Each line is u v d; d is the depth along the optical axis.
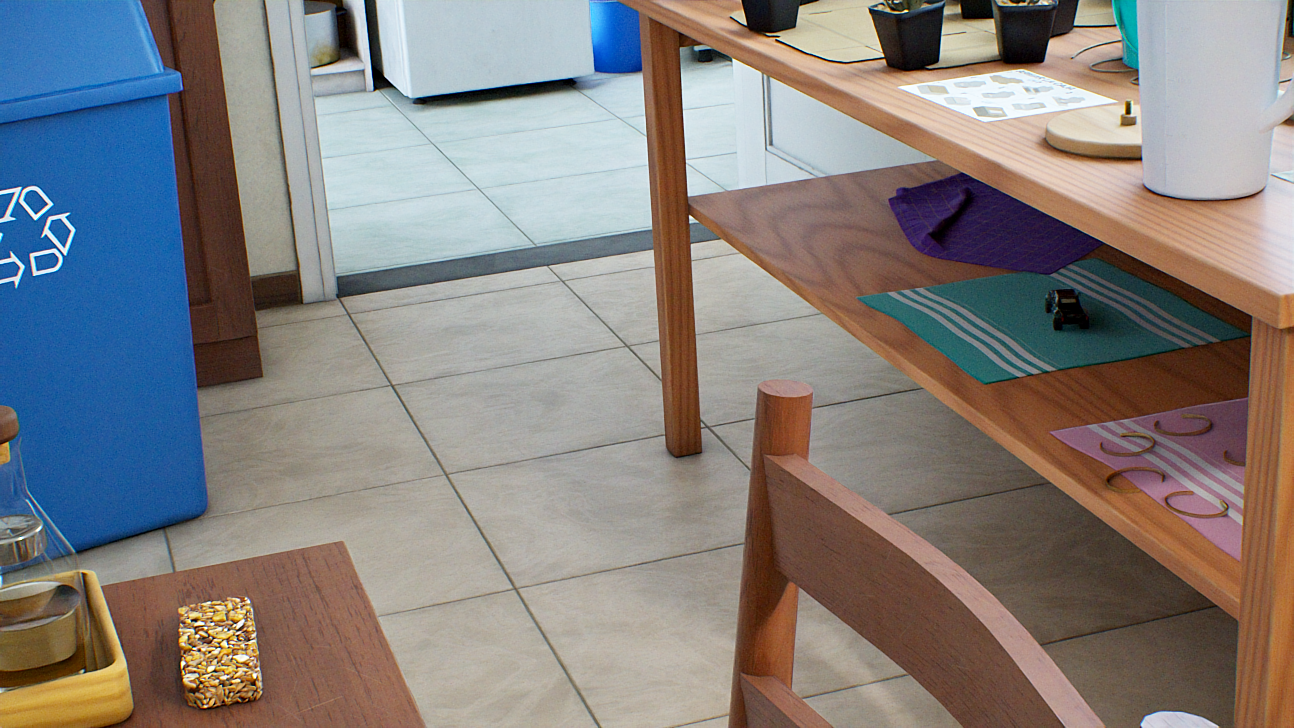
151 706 1.037
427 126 5.571
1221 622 2.608
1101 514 1.988
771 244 2.874
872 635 0.927
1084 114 2.008
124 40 2.838
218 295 3.609
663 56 3.014
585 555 2.914
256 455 3.355
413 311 4.030
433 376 3.665
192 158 3.519
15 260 2.832
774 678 1.026
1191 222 1.694
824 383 3.511
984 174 1.945
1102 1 2.639
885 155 3.680
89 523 3.012
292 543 3.015
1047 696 0.758
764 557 1.009
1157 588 2.709
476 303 4.054
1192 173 1.742
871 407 3.392
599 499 3.099
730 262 4.211
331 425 3.464
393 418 3.478
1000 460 3.148
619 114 5.567
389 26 5.844
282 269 4.091
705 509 3.040
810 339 3.730
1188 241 1.645
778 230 2.938
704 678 2.552
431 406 3.522
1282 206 1.722
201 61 3.470
